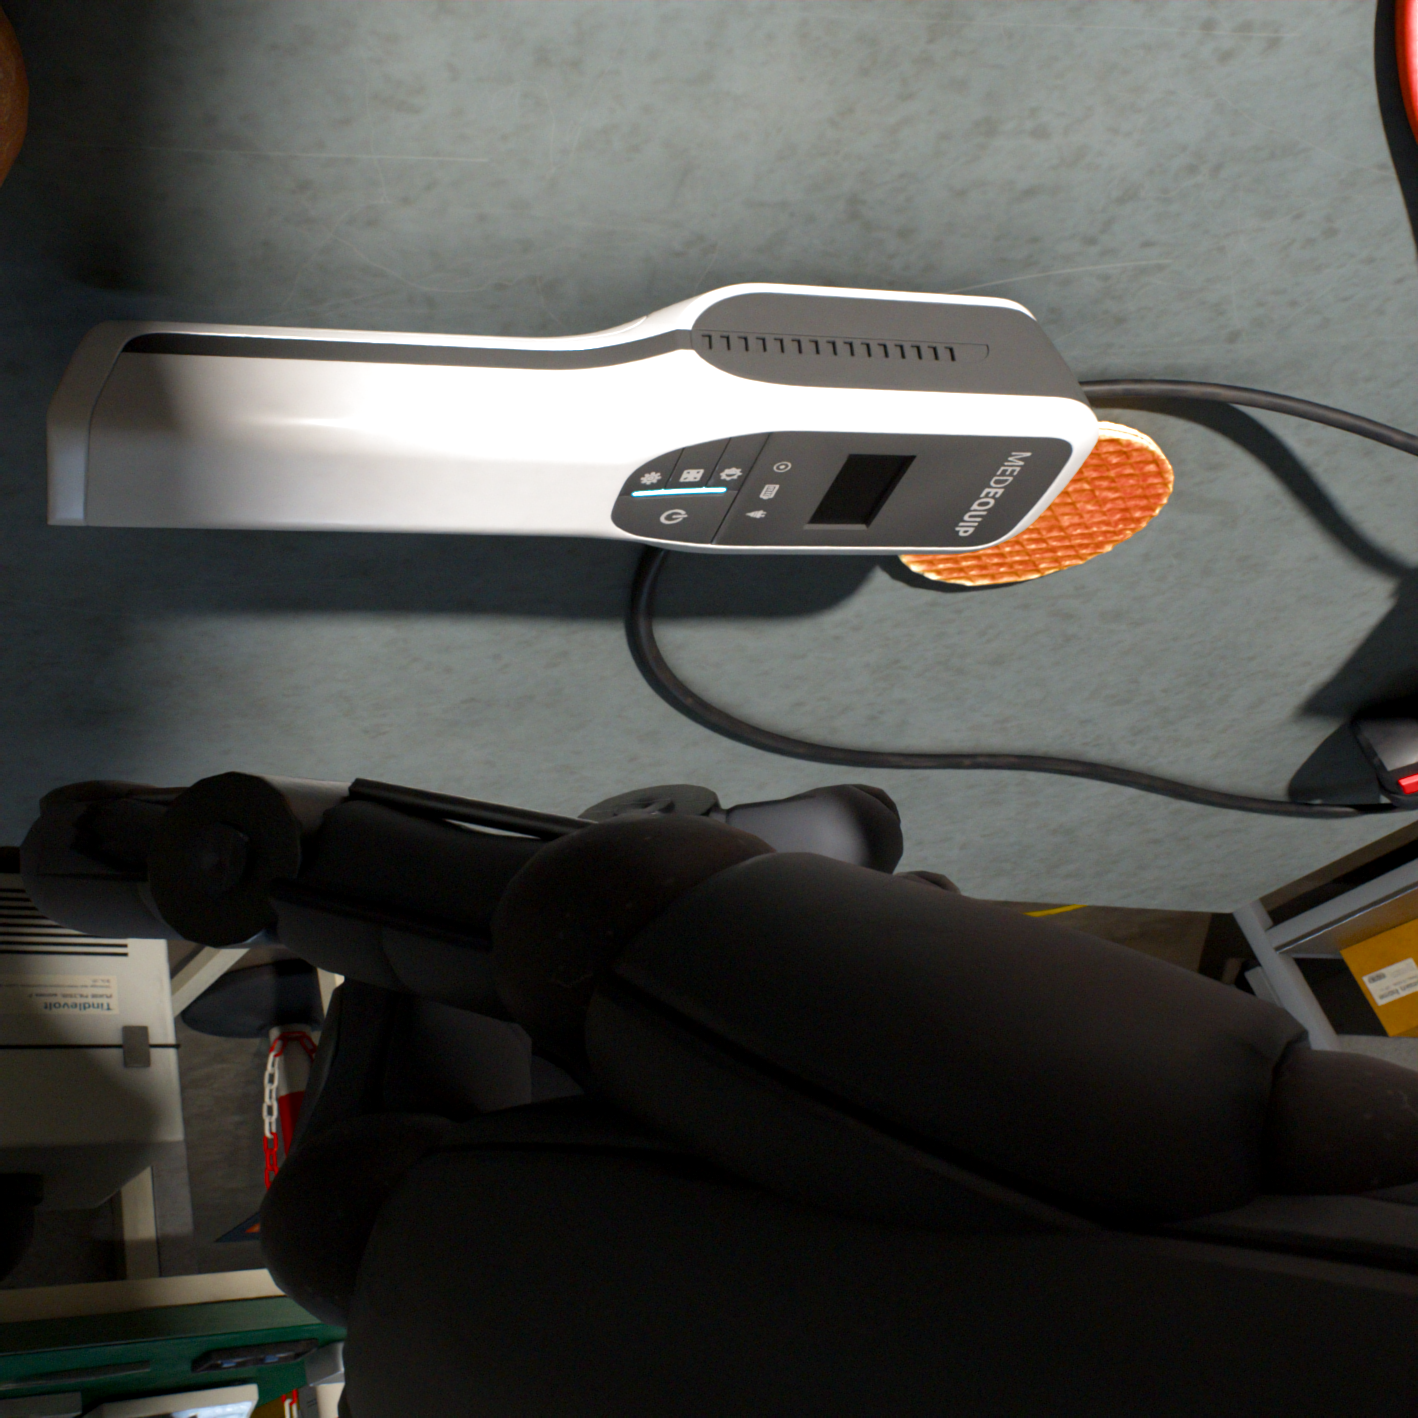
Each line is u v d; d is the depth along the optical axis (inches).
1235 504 20.67
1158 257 16.24
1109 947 3.30
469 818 4.27
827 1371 2.76
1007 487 15.64
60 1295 58.41
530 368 13.92
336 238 13.98
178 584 17.86
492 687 21.09
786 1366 2.80
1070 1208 2.77
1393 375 18.84
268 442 12.97
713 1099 3.16
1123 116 14.50
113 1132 74.61
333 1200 3.62
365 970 4.13
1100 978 3.12
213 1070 115.51
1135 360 17.65
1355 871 126.00
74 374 12.56
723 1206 3.06
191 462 12.98
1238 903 35.17
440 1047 4.19
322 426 13.04
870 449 14.67
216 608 18.39
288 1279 3.64
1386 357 18.50
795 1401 2.77
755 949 3.32
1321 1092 2.93
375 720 21.26
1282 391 18.69
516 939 3.73
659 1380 2.92
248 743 21.14
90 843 4.74
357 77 12.60
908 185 14.73
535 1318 3.11
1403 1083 2.97
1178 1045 2.95
